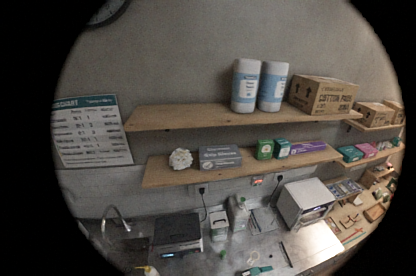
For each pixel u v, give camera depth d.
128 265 0.930
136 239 0.969
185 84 0.716
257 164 0.845
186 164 0.763
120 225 0.967
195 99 0.762
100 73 0.596
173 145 0.855
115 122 0.702
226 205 1.218
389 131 1.430
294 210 1.033
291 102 0.844
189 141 0.869
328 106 0.730
